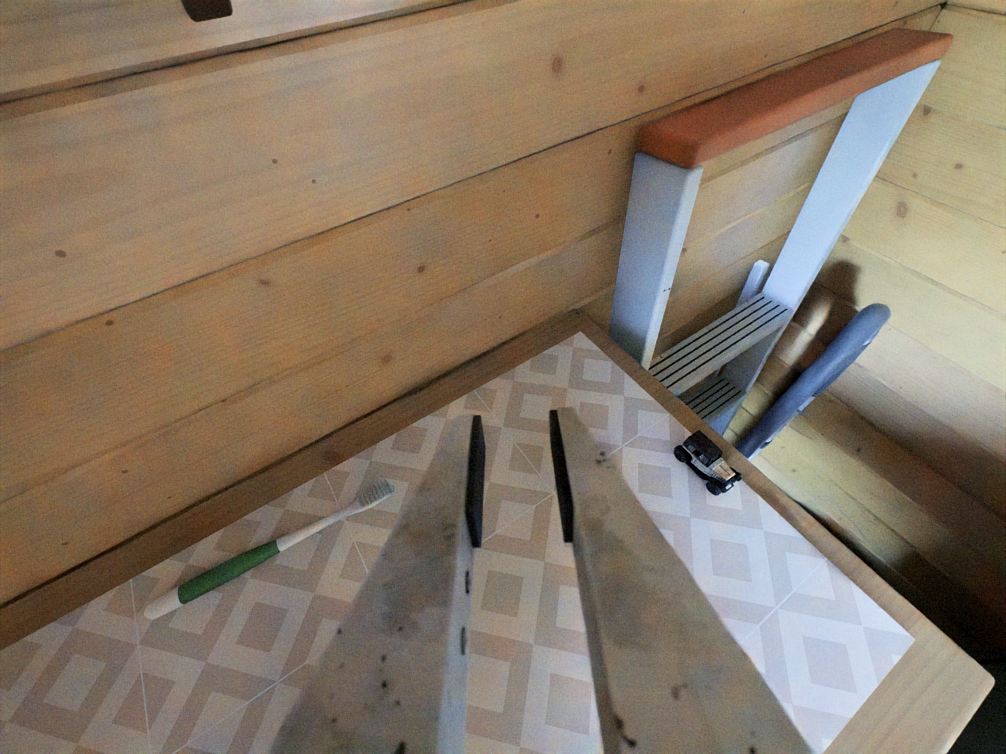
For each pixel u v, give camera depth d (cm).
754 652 27.6
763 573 30.4
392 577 7.2
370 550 32.4
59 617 30.6
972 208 55.8
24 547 29.5
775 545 31.5
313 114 21.9
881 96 49.4
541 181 33.5
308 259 27.0
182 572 31.9
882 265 67.1
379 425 39.4
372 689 5.7
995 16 47.4
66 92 17.0
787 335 86.6
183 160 20.2
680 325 72.5
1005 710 64.1
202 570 31.9
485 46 24.3
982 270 57.7
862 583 30.1
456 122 26.4
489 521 33.3
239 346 28.4
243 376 30.2
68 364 23.3
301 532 32.6
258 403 32.5
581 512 8.0
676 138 33.0
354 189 25.6
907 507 82.3
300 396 34.4
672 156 33.8
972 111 51.9
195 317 25.5
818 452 93.5
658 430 37.6
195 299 24.8
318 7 19.2
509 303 41.6
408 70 23.0
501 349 44.4
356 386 37.3
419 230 30.2
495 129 28.2
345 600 30.3
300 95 21.0
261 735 26.0
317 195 24.7
